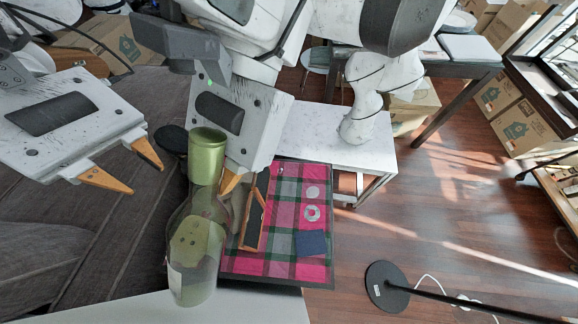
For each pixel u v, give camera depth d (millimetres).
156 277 664
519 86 1505
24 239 538
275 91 144
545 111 1332
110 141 198
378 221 1264
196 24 2520
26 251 492
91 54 1620
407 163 1508
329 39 221
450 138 1646
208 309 334
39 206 816
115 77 225
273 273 552
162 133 667
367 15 159
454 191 1380
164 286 710
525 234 1222
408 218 1275
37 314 478
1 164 941
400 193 1371
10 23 158
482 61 934
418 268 1118
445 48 991
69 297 499
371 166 807
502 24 1715
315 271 555
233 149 175
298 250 577
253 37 121
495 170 1475
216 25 125
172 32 95
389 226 1247
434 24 152
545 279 1091
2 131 153
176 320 265
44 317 231
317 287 535
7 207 821
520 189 1390
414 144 1545
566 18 1617
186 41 103
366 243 1191
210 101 165
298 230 617
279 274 551
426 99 1318
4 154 149
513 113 1545
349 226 1246
